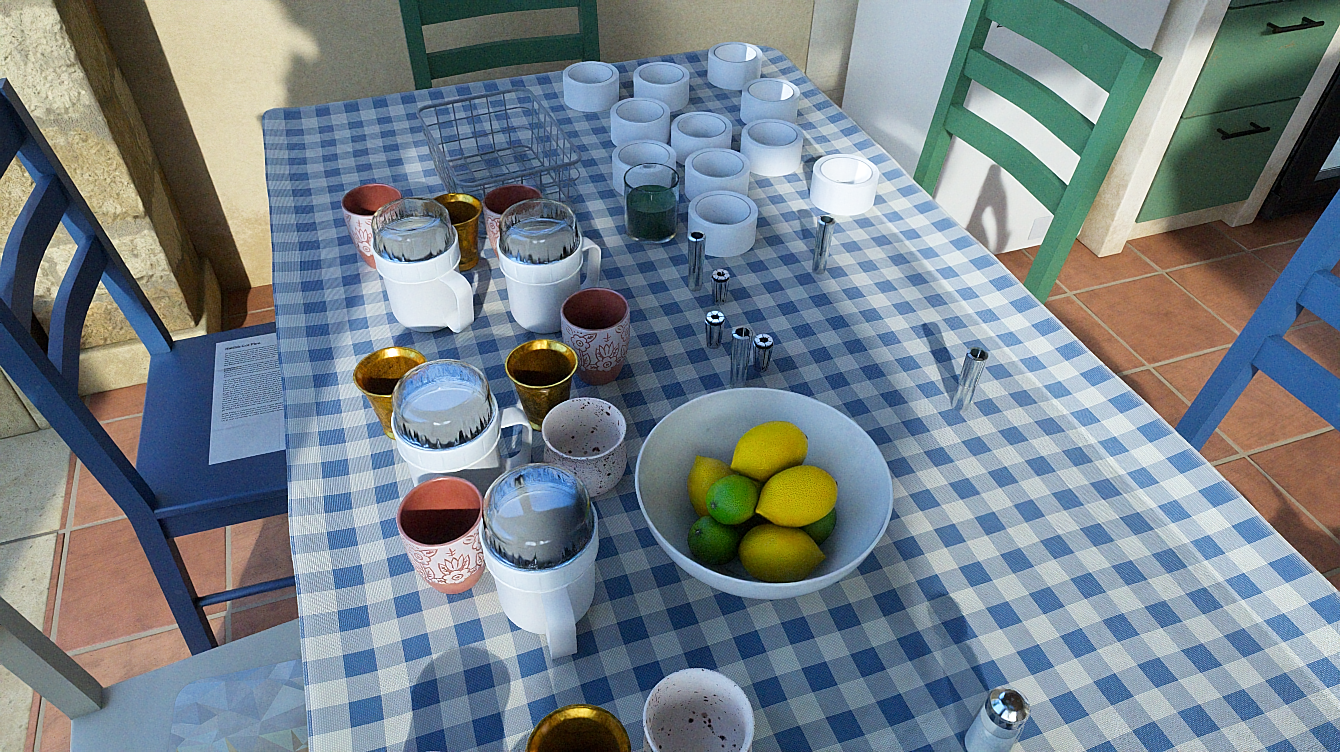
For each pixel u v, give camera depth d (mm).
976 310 1234
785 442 894
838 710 819
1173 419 2141
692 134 1548
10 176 1800
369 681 833
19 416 2030
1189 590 915
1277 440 2095
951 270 1298
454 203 1271
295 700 1131
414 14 1836
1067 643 870
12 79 1691
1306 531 1907
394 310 1166
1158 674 848
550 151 1446
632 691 830
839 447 960
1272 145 2519
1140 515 983
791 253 1325
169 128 2129
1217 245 2657
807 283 1274
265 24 2051
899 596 906
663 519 918
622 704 821
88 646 1688
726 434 992
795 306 1236
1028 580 921
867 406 1099
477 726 805
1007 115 2214
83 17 1801
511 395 1106
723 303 1235
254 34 2057
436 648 859
